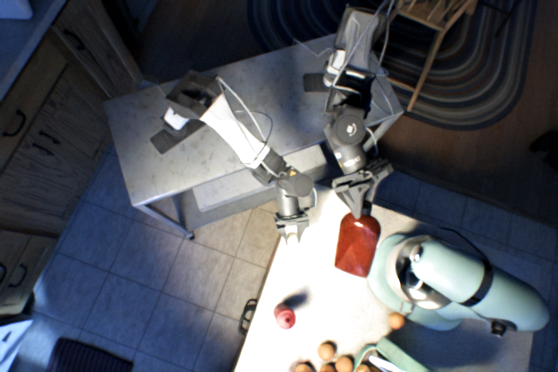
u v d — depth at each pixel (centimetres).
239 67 115.9
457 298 74.3
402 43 237.5
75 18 135.0
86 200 193.3
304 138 111.1
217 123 69.6
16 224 144.1
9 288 150.5
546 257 206.5
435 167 215.9
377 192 208.5
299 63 118.1
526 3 256.6
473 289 71.7
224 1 235.3
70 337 174.8
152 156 105.5
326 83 113.1
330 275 103.7
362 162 62.9
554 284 202.6
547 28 252.4
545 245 208.4
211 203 166.1
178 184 103.9
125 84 185.1
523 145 225.2
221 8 233.6
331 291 102.5
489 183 216.1
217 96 67.7
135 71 190.1
